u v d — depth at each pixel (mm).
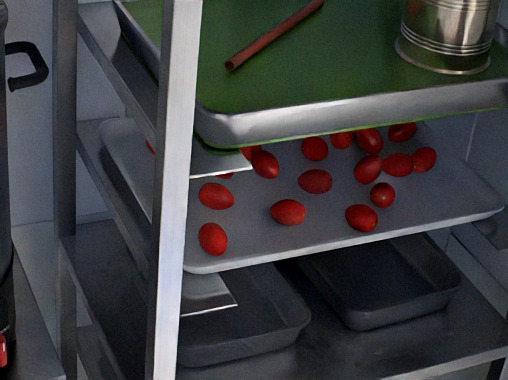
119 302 1261
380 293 1317
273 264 1280
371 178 1214
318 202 1190
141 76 1072
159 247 946
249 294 1293
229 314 1257
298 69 1050
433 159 1252
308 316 1202
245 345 1176
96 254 1337
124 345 1197
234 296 1287
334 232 1142
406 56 1091
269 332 1172
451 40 1053
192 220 1137
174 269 966
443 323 1281
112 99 1317
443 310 1303
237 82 1014
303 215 1133
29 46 1009
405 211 1190
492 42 1156
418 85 1045
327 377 1182
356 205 1142
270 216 1157
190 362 1162
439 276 1329
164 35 848
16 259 1240
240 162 948
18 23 1208
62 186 1319
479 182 1232
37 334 1132
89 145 1254
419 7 1055
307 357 1208
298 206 1129
